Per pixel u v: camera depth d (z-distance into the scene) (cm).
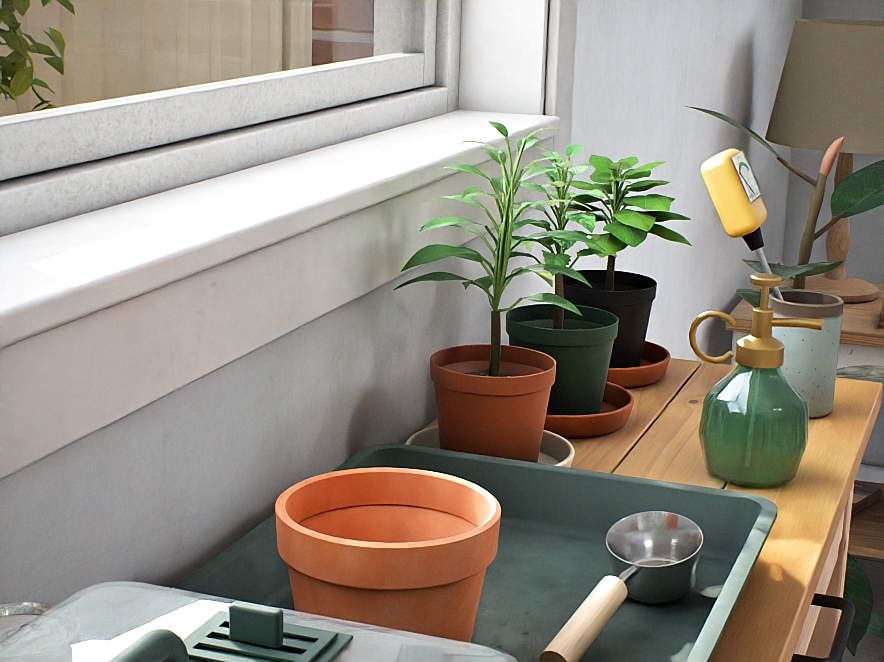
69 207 95.1
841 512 117.6
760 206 134.5
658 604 95.1
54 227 91.5
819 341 132.4
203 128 112.3
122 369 84.0
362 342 118.7
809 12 324.5
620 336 141.8
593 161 144.1
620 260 195.5
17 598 79.3
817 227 333.6
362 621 77.9
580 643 85.7
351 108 134.5
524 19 154.2
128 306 83.9
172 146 108.4
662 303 222.9
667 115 212.0
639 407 136.2
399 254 120.6
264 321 99.7
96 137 99.4
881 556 259.6
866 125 256.2
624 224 139.0
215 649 51.5
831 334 132.7
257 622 51.1
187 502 95.2
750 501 101.4
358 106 136.1
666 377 145.8
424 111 149.8
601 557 102.1
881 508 278.3
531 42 154.5
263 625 51.1
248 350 98.0
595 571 99.8
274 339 101.4
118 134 101.8
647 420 132.6
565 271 113.9
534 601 95.0
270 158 120.0
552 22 154.6
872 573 298.1
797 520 110.8
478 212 137.4
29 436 76.5
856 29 255.4
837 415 135.6
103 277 79.6
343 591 77.5
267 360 103.5
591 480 105.0
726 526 102.2
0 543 77.3
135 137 103.8
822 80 258.1
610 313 131.8
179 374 90.0
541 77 155.0
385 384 124.2
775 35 293.9
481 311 145.2
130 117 103.0
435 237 127.7
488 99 157.3
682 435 128.9
